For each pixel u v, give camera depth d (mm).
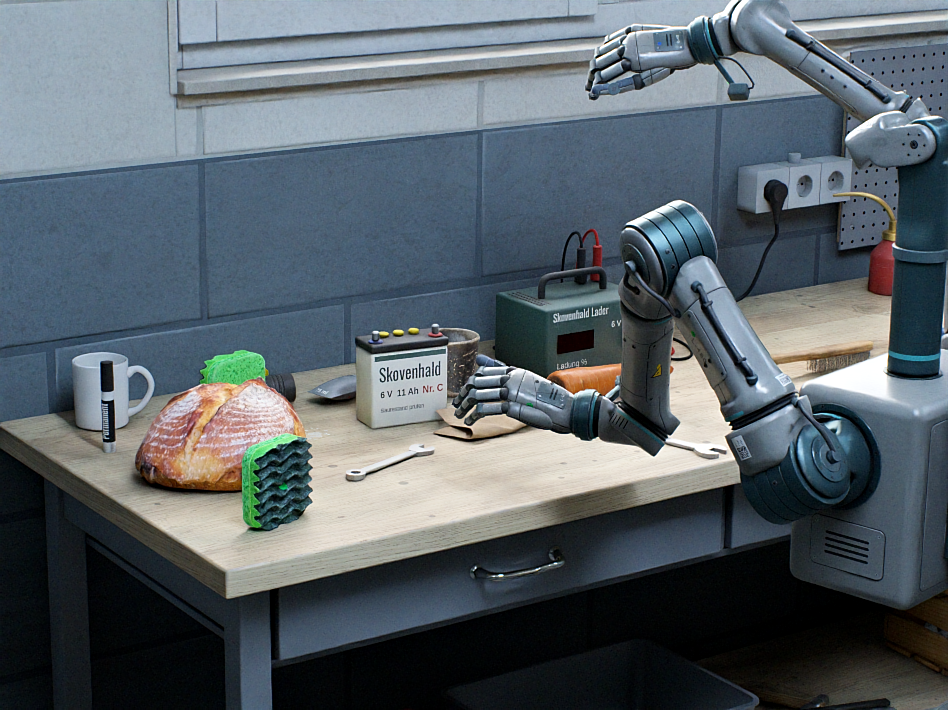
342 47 3441
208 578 2646
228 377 3100
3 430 3138
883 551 2496
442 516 2795
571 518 2889
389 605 2823
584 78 3617
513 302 3409
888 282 3936
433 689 3734
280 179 3335
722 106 3801
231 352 3356
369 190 3430
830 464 2421
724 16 2925
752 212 3837
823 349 3454
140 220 3217
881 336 3673
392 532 2736
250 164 3300
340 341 3464
